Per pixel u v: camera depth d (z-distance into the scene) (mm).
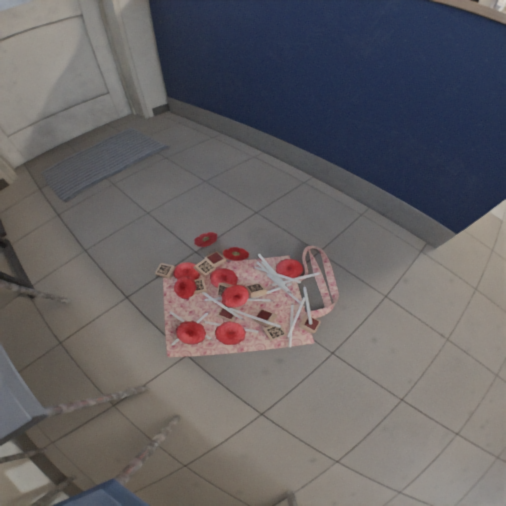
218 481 473
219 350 715
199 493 441
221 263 879
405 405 602
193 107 1321
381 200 973
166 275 826
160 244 932
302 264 894
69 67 988
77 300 793
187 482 465
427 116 596
